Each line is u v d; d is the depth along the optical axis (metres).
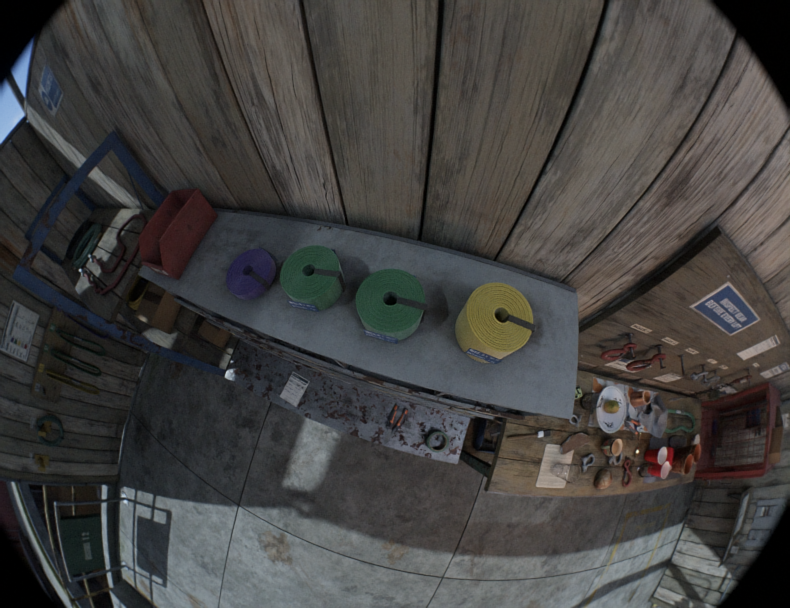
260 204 0.614
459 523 1.348
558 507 1.299
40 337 0.602
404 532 1.340
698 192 0.157
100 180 0.628
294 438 1.653
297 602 0.992
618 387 0.872
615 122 0.179
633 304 0.420
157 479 1.377
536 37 0.137
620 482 0.668
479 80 0.222
